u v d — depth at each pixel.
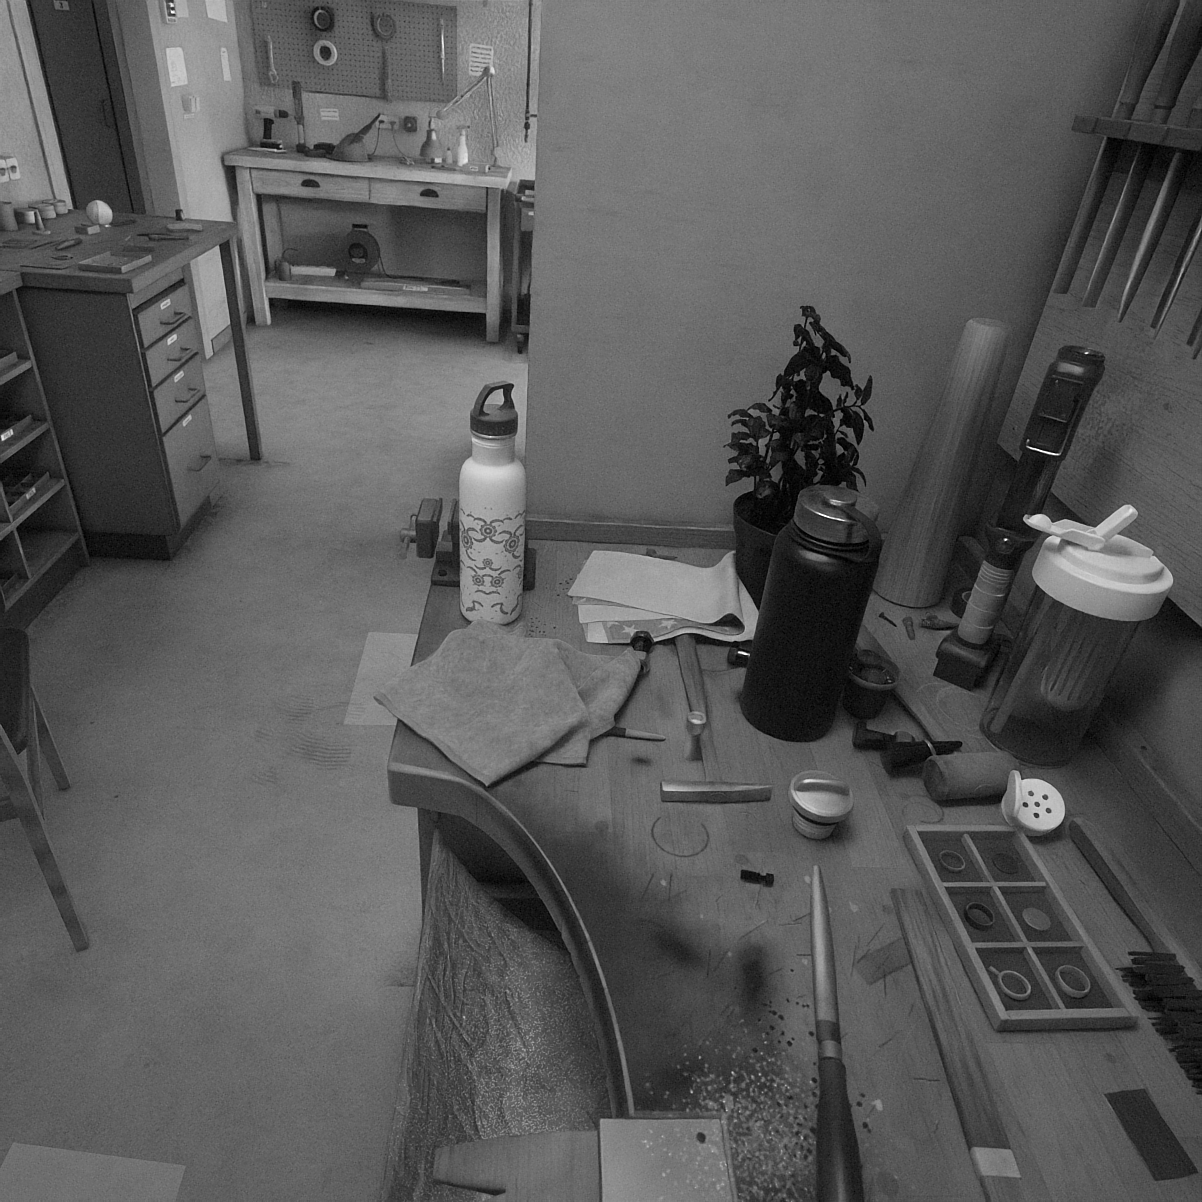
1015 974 0.607
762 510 0.951
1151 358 0.787
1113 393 0.838
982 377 0.895
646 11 0.817
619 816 0.713
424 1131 0.624
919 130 0.880
